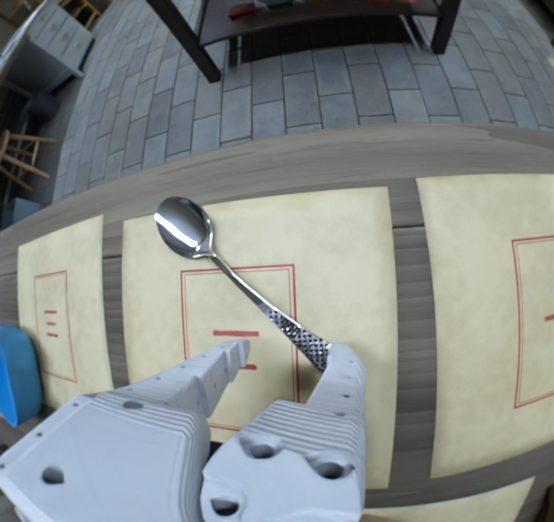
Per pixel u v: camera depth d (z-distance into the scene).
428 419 0.112
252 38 1.092
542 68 0.737
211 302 0.140
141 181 0.157
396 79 0.921
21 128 1.386
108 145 1.241
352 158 0.128
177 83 1.163
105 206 0.163
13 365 0.139
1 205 1.321
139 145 1.180
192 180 0.147
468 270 0.113
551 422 0.091
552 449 0.088
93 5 1.399
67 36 1.153
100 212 0.164
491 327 0.108
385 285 0.121
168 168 0.152
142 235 0.153
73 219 0.172
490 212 0.111
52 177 1.374
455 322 0.113
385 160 0.125
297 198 0.133
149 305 0.149
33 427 0.186
